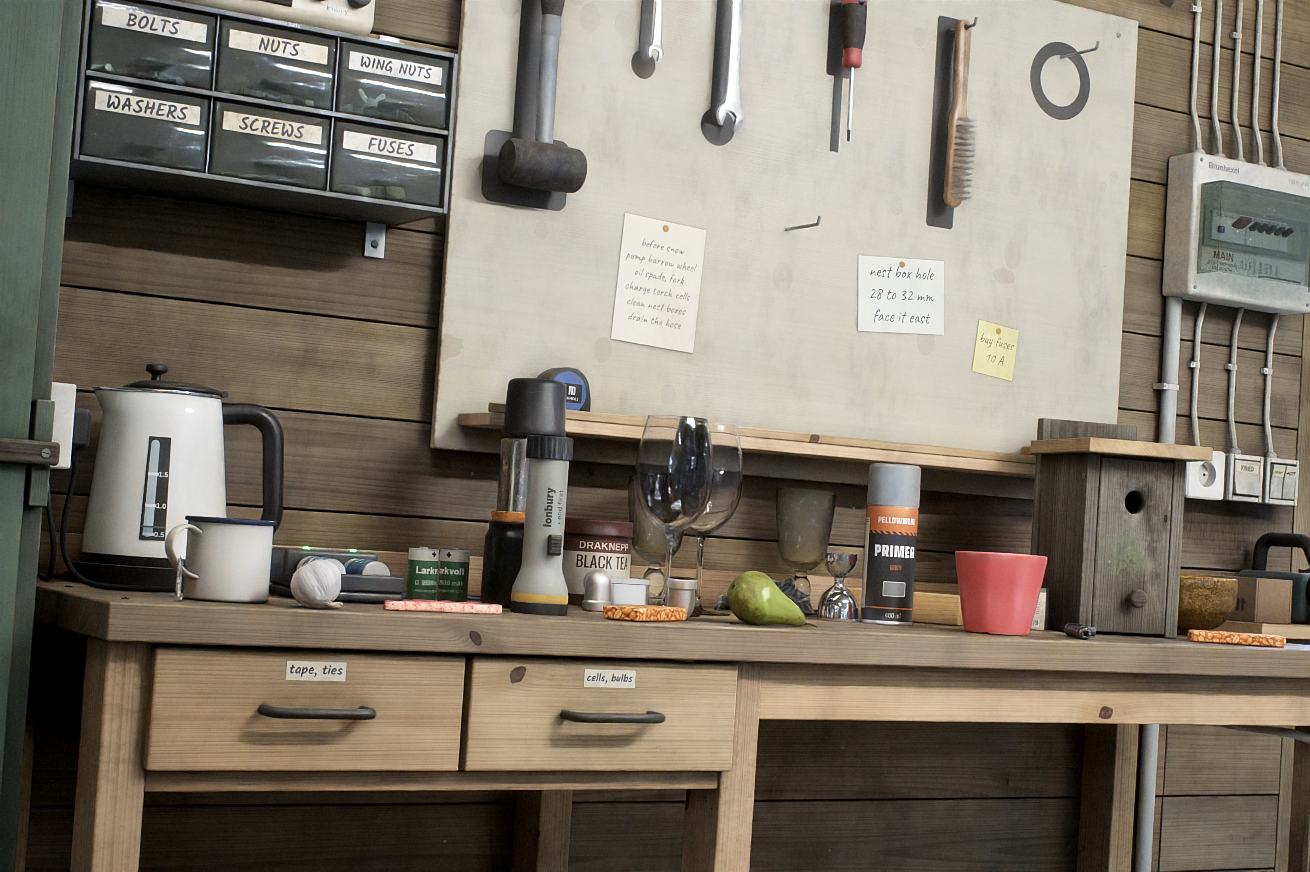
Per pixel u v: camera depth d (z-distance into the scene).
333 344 2.514
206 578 1.974
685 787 2.192
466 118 2.577
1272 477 3.252
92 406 2.365
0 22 1.922
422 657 2.019
